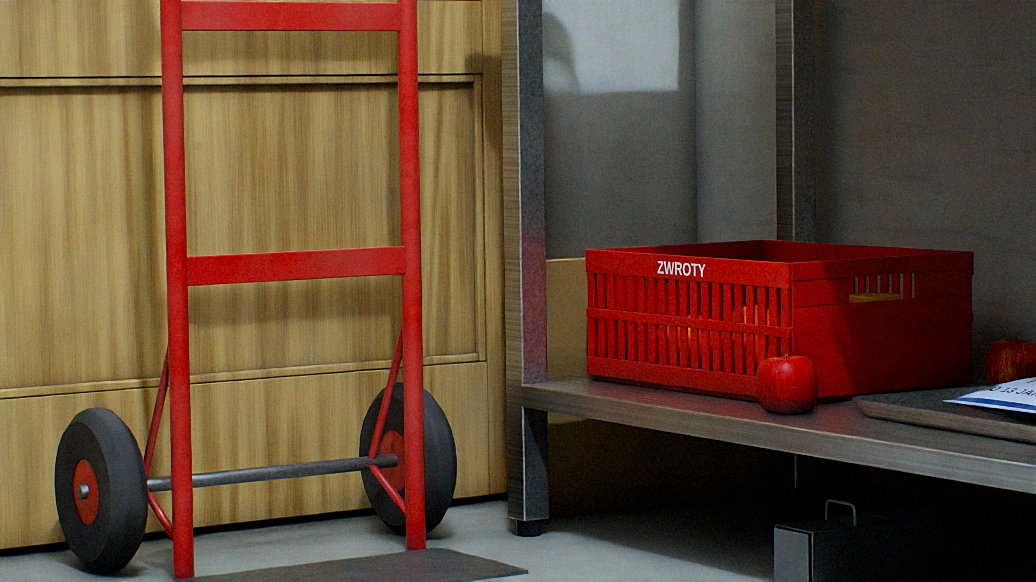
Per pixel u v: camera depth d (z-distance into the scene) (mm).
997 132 3328
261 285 3451
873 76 3524
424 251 3585
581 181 3759
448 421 3605
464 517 3529
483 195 3620
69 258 3301
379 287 3549
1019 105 3292
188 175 3385
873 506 3566
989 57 3333
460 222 3614
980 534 3337
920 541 3038
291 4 3127
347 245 3518
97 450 3099
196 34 3365
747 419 2950
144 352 3364
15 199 3257
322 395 3495
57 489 3206
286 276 3144
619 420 3160
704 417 3015
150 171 3355
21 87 3253
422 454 3255
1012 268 3318
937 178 3428
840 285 3083
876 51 3517
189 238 3390
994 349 3163
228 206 3418
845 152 3582
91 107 3306
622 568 3133
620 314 3307
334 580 3056
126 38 3312
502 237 3636
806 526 2987
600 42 3764
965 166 3381
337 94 3497
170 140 3047
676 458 3597
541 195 3340
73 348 3311
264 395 3447
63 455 3187
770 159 3721
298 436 3478
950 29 3392
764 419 2946
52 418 3286
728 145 3802
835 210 3606
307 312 3491
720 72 3809
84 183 3306
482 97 3609
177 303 3061
